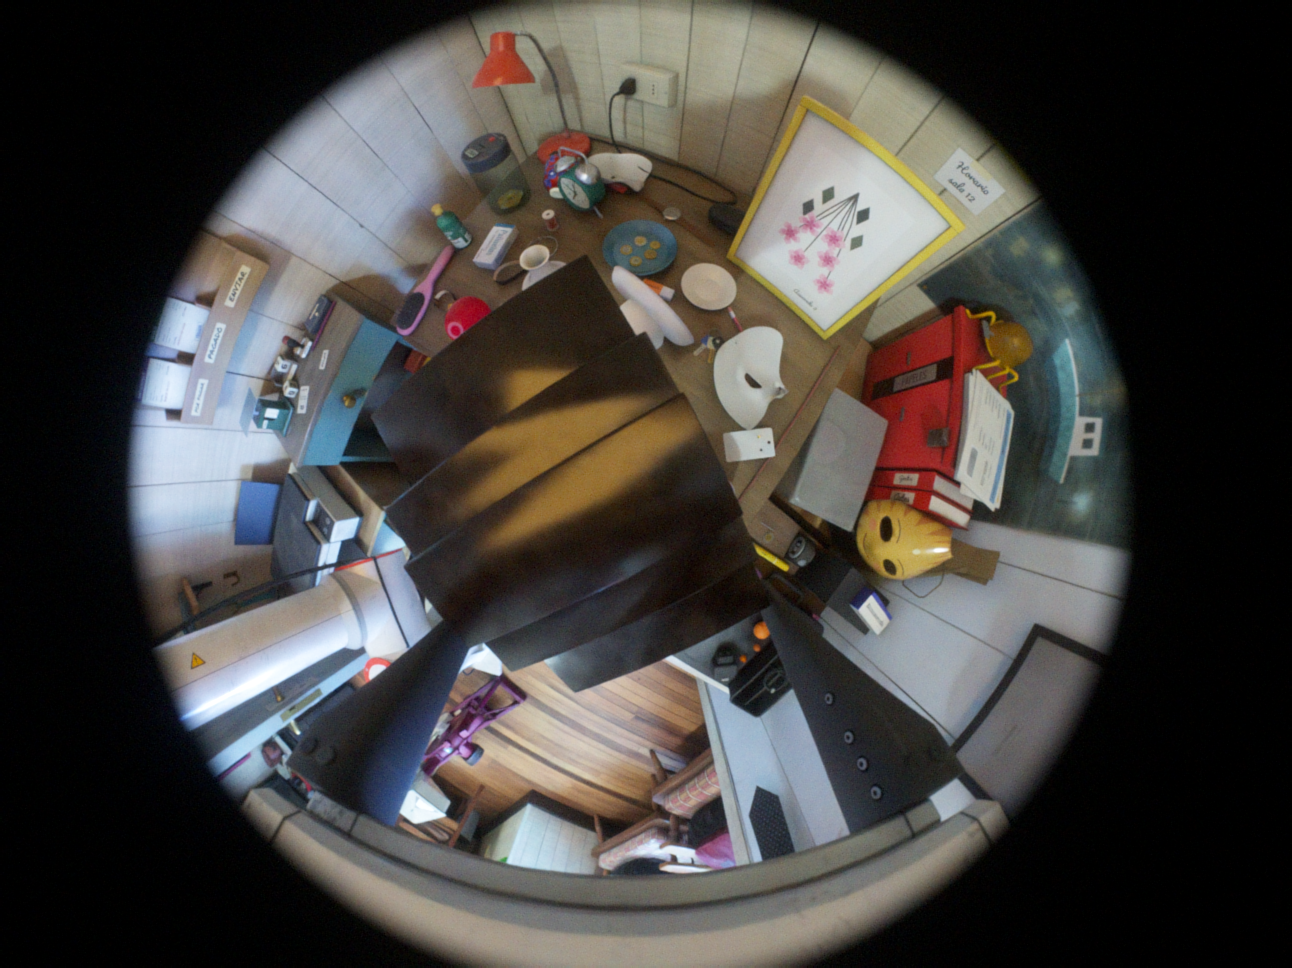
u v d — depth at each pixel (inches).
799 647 2.69
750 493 20.44
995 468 12.77
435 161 18.23
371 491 28.60
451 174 21.02
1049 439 10.51
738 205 18.61
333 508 23.96
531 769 56.30
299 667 8.00
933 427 16.21
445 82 11.11
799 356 19.51
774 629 3.31
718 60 8.48
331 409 21.12
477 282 20.11
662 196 18.87
